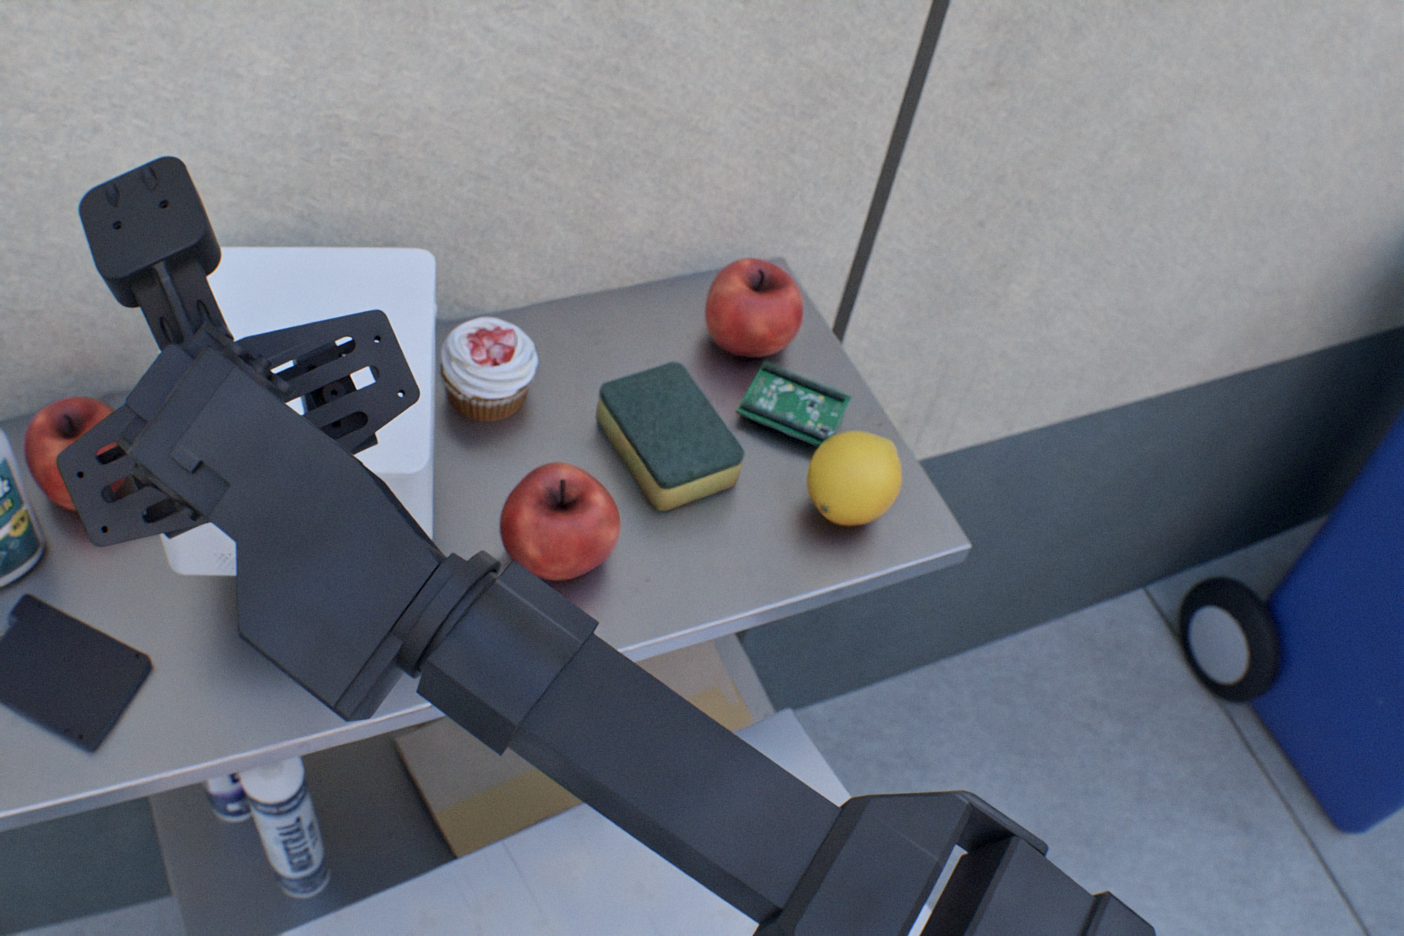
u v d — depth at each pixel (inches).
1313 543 66.89
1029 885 15.64
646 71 33.40
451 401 35.17
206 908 41.81
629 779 15.15
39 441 29.72
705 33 33.18
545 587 16.06
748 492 34.94
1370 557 62.76
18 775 26.50
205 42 27.28
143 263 18.38
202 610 30.09
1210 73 42.90
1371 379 71.29
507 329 34.52
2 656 27.99
